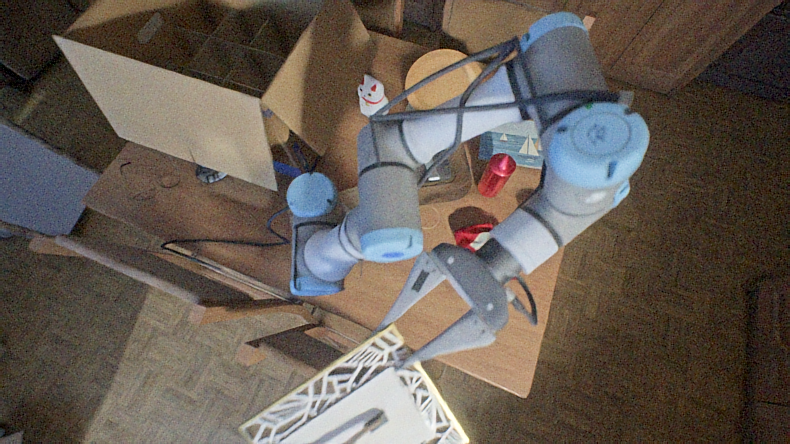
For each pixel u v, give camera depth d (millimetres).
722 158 1681
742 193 1610
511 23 892
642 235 1539
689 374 1329
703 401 1295
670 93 1788
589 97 247
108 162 1709
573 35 275
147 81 587
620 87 1849
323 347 677
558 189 273
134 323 1421
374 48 754
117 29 675
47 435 1276
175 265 767
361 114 883
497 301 329
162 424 1285
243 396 1317
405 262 738
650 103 1807
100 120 1804
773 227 1547
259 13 800
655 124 1758
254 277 729
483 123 329
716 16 1395
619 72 1773
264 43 804
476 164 825
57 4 1779
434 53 893
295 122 601
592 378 1328
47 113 1825
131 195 804
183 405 1308
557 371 1338
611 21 1569
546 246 320
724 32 1439
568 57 268
